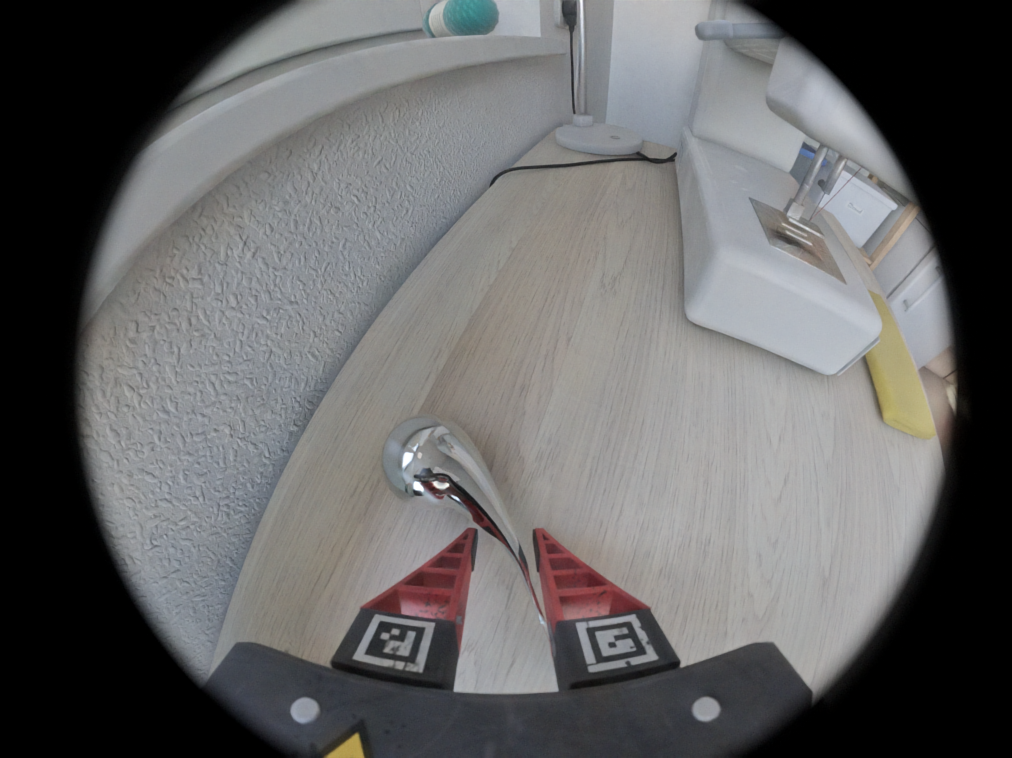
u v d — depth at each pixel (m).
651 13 0.572
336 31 0.161
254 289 0.131
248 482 0.151
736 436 0.159
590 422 0.172
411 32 0.256
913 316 0.559
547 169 0.346
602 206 0.289
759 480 0.143
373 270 0.226
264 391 0.157
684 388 0.178
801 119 0.069
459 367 0.195
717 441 0.159
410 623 0.064
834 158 0.627
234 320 0.124
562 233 0.264
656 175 0.339
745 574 0.118
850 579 0.096
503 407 0.180
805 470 0.141
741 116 0.200
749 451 0.153
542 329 0.207
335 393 0.191
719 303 0.165
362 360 0.204
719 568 0.123
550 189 0.313
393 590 0.079
